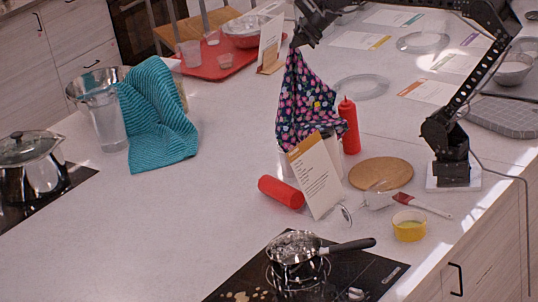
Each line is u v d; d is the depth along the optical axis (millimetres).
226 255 2451
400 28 3622
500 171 2596
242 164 2870
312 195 2517
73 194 2876
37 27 4942
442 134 2499
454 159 2530
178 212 2681
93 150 3120
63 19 5065
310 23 2550
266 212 2605
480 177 2558
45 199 2868
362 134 2915
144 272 2443
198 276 2388
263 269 2363
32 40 4933
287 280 2276
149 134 3149
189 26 5401
